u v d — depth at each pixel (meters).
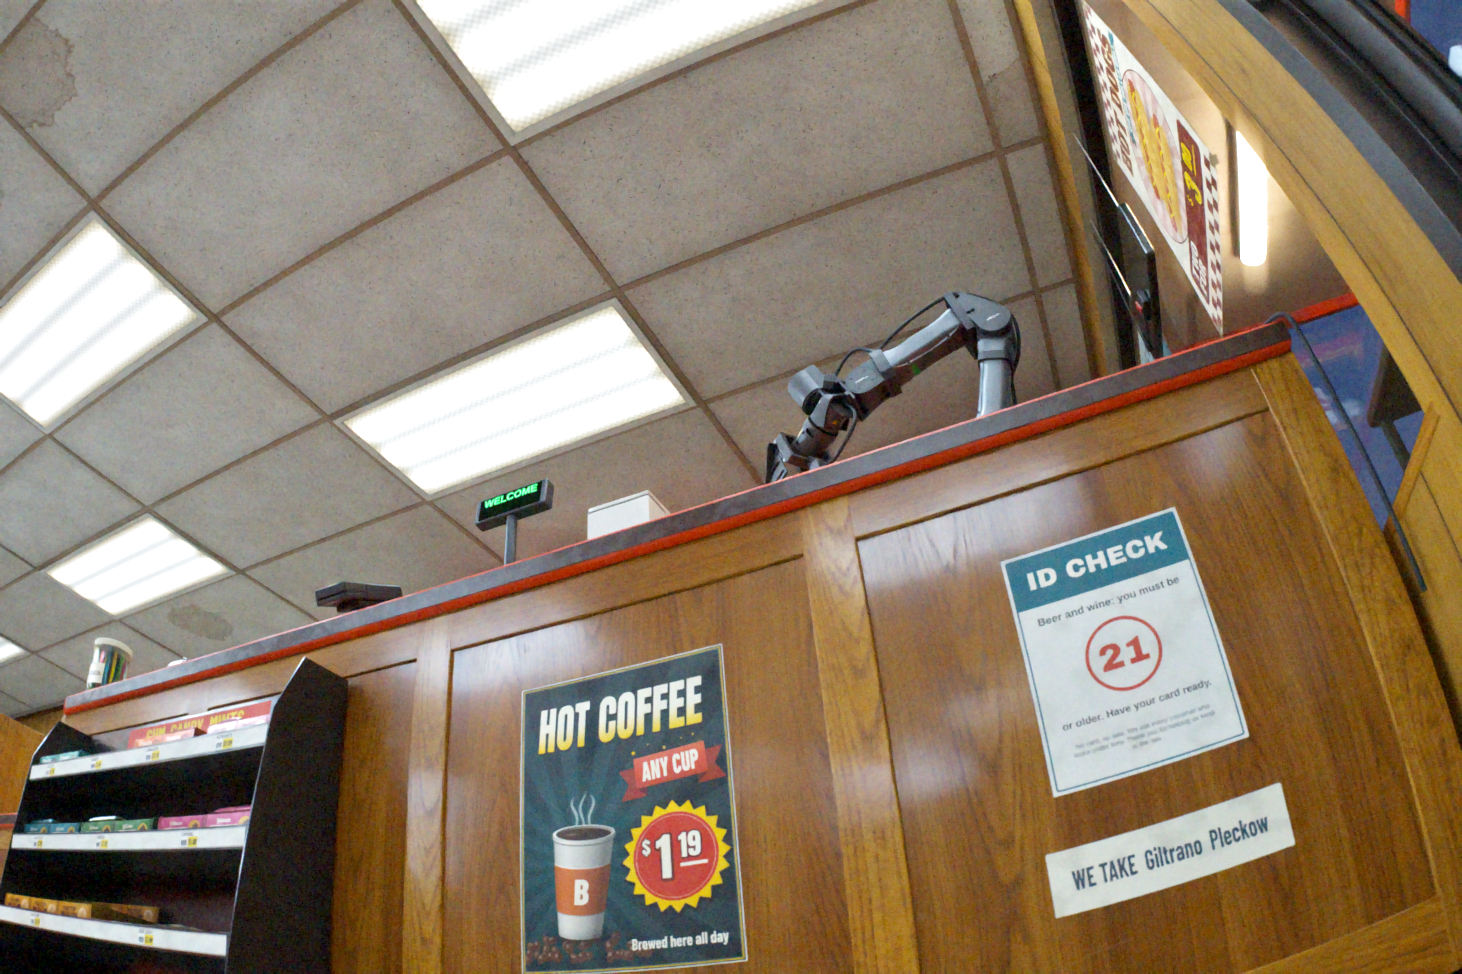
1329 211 0.777
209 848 1.084
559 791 1.122
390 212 2.466
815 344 3.057
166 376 2.893
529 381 3.092
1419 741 0.701
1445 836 0.635
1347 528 0.855
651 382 3.143
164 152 2.164
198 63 1.962
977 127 2.373
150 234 2.387
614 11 2.031
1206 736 0.828
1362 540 0.839
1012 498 1.078
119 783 1.454
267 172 2.290
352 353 2.914
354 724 1.331
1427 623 0.774
